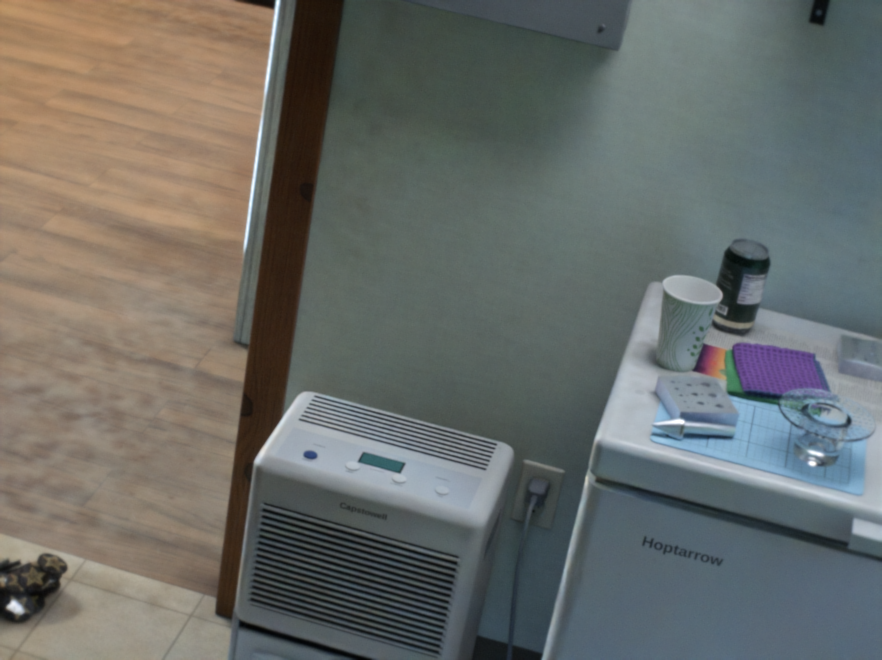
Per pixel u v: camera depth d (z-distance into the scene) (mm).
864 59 2534
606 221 2729
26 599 3091
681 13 2570
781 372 2428
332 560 2657
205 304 4223
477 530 2585
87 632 3082
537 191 2735
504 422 2912
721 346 2507
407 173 2773
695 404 2291
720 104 2612
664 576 2290
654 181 2685
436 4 2546
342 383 2952
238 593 2734
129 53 5630
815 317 2713
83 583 3203
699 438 2261
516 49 2650
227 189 4823
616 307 2783
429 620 2661
